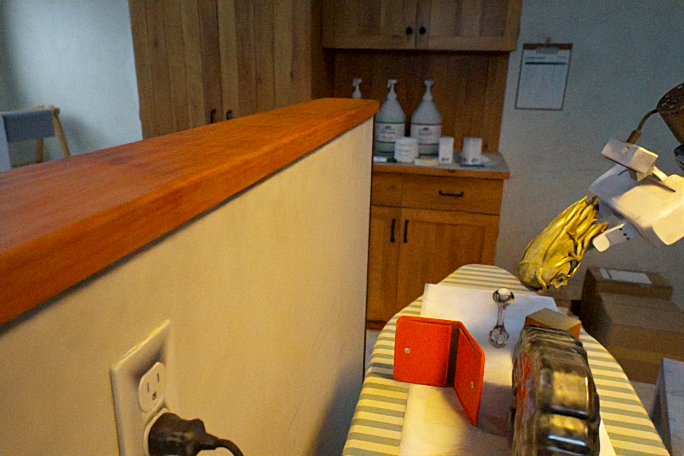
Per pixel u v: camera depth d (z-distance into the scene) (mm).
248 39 2379
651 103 2533
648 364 2292
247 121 762
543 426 442
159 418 381
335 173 928
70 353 296
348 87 2804
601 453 642
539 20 2529
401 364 758
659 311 2413
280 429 726
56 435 291
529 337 557
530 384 477
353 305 1252
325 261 911
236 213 507
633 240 2738
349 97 2819
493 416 699
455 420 689
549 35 2539
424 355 747
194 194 395
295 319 751
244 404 576
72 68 3139
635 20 2447
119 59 3057
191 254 424
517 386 565
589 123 2616
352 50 2744
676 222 568
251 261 558
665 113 607
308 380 863
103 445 334
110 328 329
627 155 618
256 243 568
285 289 690
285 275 684
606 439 667
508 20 2271
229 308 511
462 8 2304
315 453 969
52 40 3113
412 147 2391
